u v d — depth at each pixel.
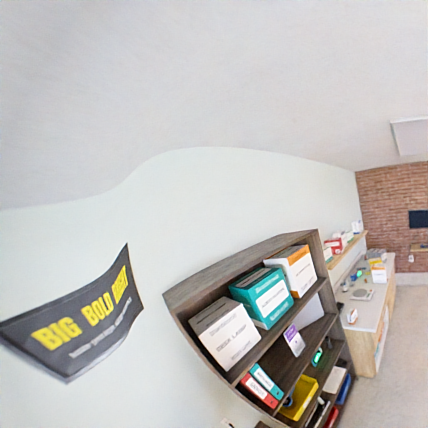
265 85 0.333
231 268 0.522
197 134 0.394
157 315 0.315
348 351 1.396
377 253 2.462
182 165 0.440
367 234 3.261
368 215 3.111
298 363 0.814
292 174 1.288
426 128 0.947
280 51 0.173
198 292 0.350
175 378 0.256
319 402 1.035
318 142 1.100
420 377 1.457
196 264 0.574
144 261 0.282
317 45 0.192
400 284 3.396
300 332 1.075
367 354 1.432
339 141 1.167
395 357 1.812
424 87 0.463
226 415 0.440
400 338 2.095
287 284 0.909
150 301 0.290
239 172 0.800
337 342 1.332
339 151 1.450
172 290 0.391
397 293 3.163
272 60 0.207
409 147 1.480
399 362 1.727
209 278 0.455
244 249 0.849
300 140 0.979
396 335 2.165
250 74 0.232
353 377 1.538
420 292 3.024
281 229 1.178
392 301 2.580
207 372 0.489
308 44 0.177
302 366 0.792
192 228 0.554
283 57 0.212
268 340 0.606
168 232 0.426
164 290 0.388
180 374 0.311
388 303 2.208
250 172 0.880
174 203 0.443
